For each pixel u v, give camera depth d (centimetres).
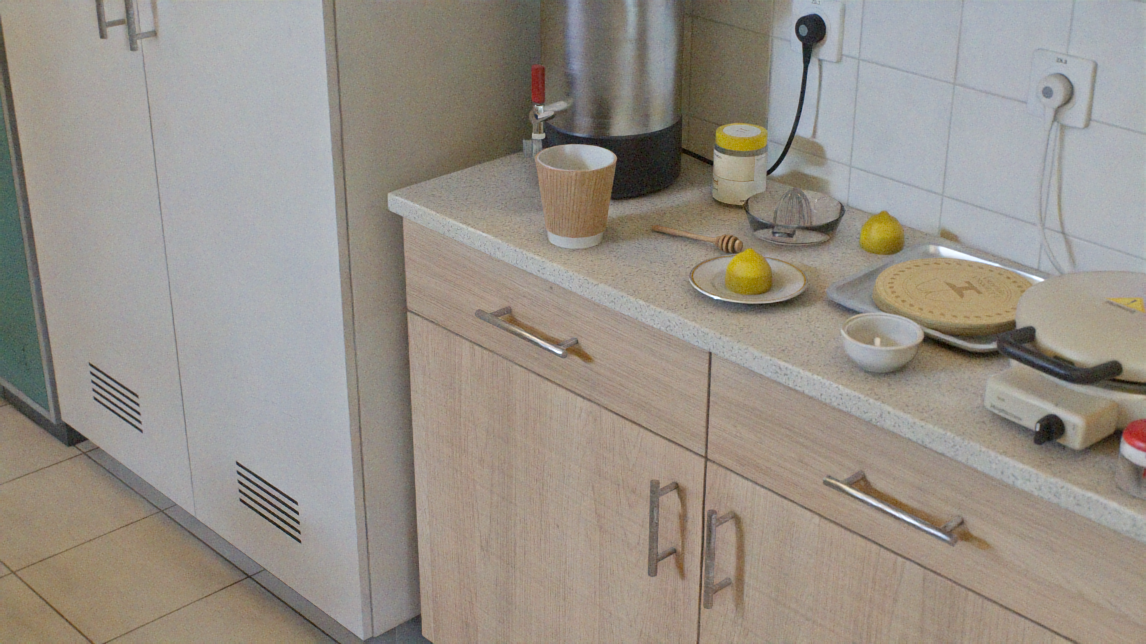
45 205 299.7
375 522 252.9
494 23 237.4
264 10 226.3
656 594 213.3
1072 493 157.5
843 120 221.4
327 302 237.1
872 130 218.3
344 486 249.4
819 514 187.4
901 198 218.1
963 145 208.3
